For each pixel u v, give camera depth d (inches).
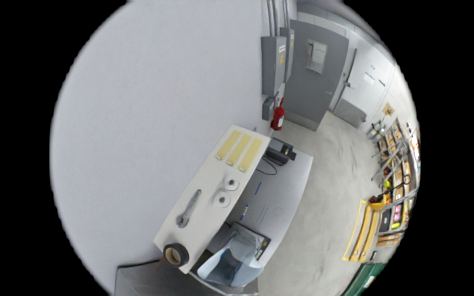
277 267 42.34
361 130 75.09
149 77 7.51
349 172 60.26
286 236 51.61
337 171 63.35
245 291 18.79
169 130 12.94
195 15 5.96
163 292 7.45
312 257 40.19
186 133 15.80
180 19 5.27
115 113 6.05
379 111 41.66
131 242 10.15
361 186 51.76
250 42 17.06
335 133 78.80
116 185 7.95
